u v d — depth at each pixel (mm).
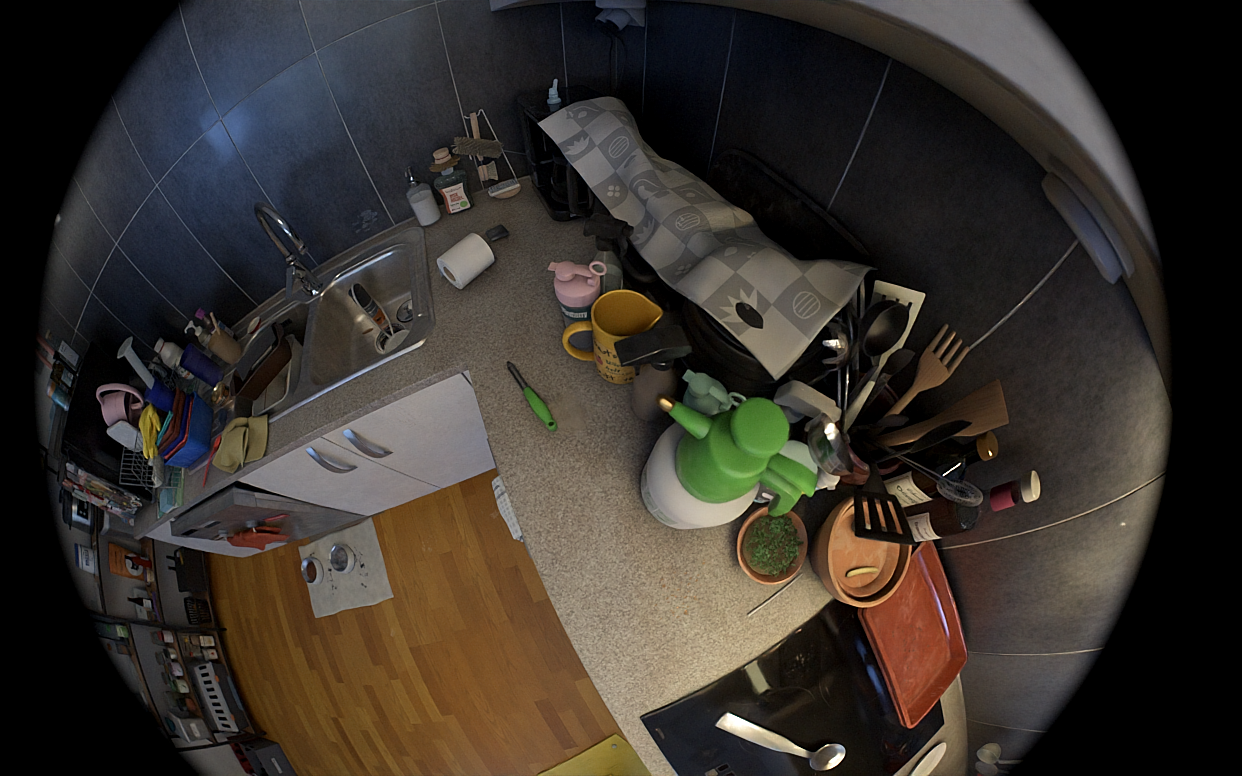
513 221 799
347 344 808
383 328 859
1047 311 132
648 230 524
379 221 792
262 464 506
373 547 1190
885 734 206
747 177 526
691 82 506
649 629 386
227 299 619
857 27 93
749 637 368
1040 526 144
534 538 453
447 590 1128
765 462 254
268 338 614
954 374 293
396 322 867
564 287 469
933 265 278
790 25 250
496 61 562
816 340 375
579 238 754
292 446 524
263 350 601
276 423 535
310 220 652
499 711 870
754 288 372
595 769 721
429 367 594
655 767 263
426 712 825
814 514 451
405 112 573
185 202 312
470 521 1276
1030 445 176
